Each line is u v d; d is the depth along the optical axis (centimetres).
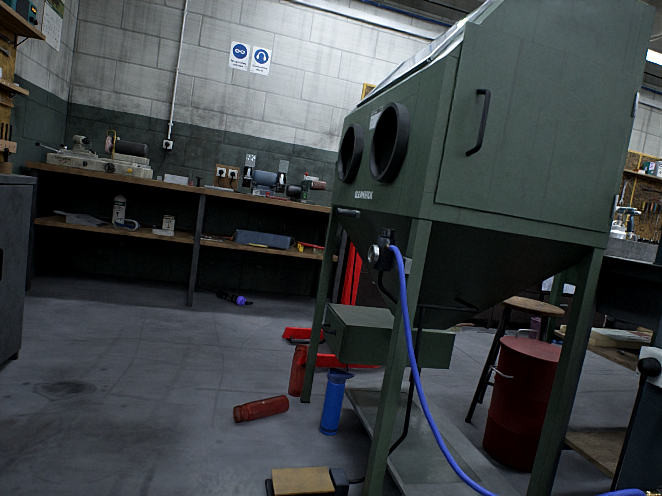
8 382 157.2
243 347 234.7
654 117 452.3
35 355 183.0
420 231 93.9
